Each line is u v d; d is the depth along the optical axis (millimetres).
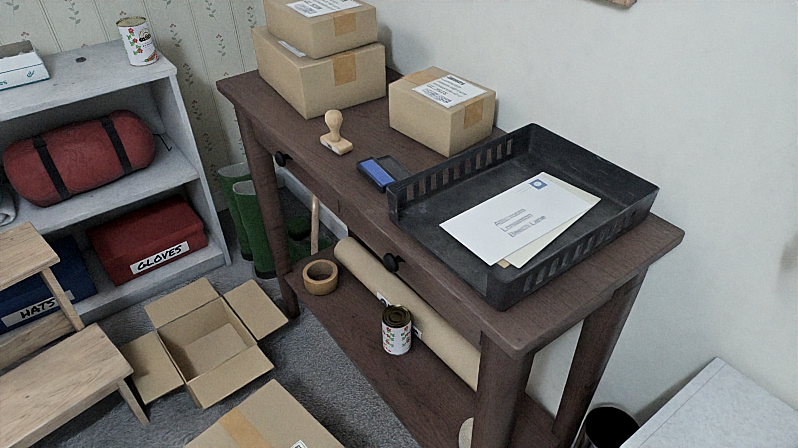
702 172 747
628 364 1021
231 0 1755
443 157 955
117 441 1402
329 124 939
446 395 1265
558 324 664
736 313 791
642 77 764
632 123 807
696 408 765
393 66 1269
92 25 1556
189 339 1629
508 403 781
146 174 1639
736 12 632
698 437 732
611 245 768
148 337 1506
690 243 807
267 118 1078
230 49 1839
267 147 1224
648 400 1016
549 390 1277
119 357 1304
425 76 1004
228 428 1209
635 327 968
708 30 666
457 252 757
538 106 947
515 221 800
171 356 1463
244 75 1239
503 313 674
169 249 1791
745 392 784
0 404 1208
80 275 1642
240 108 1139
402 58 1226
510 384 743
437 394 1267
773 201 684
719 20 651
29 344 1427
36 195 1455
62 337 1671
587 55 823
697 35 679
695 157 747
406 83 984
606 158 872
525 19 893
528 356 728
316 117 1077
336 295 1517
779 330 746
